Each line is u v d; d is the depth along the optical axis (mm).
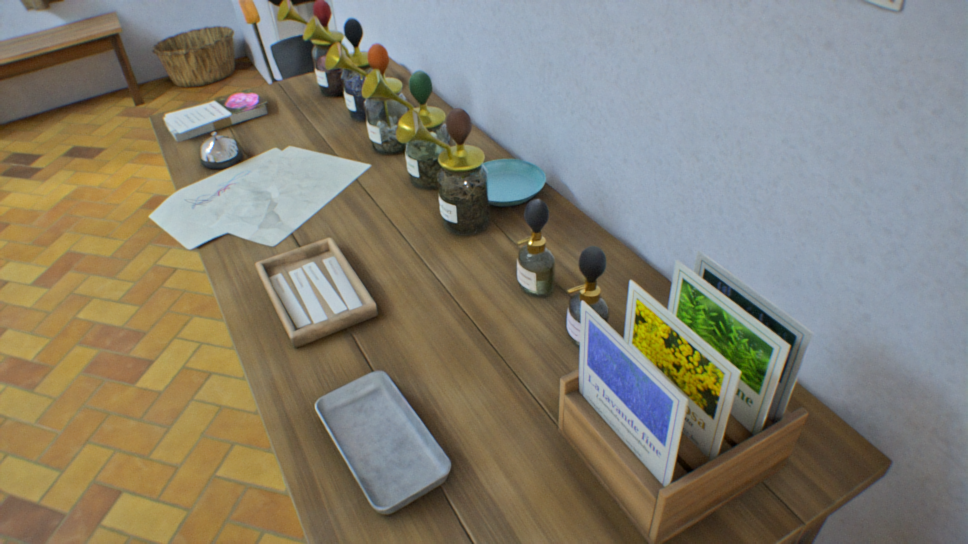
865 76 642
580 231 1109
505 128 1371
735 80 794
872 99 644
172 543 1645
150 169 3103
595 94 1054
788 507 711
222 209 1226
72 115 3650
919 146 618
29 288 2473
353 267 1073
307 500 754
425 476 763
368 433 814
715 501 694
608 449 693
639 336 700
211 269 1092
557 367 882
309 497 756
